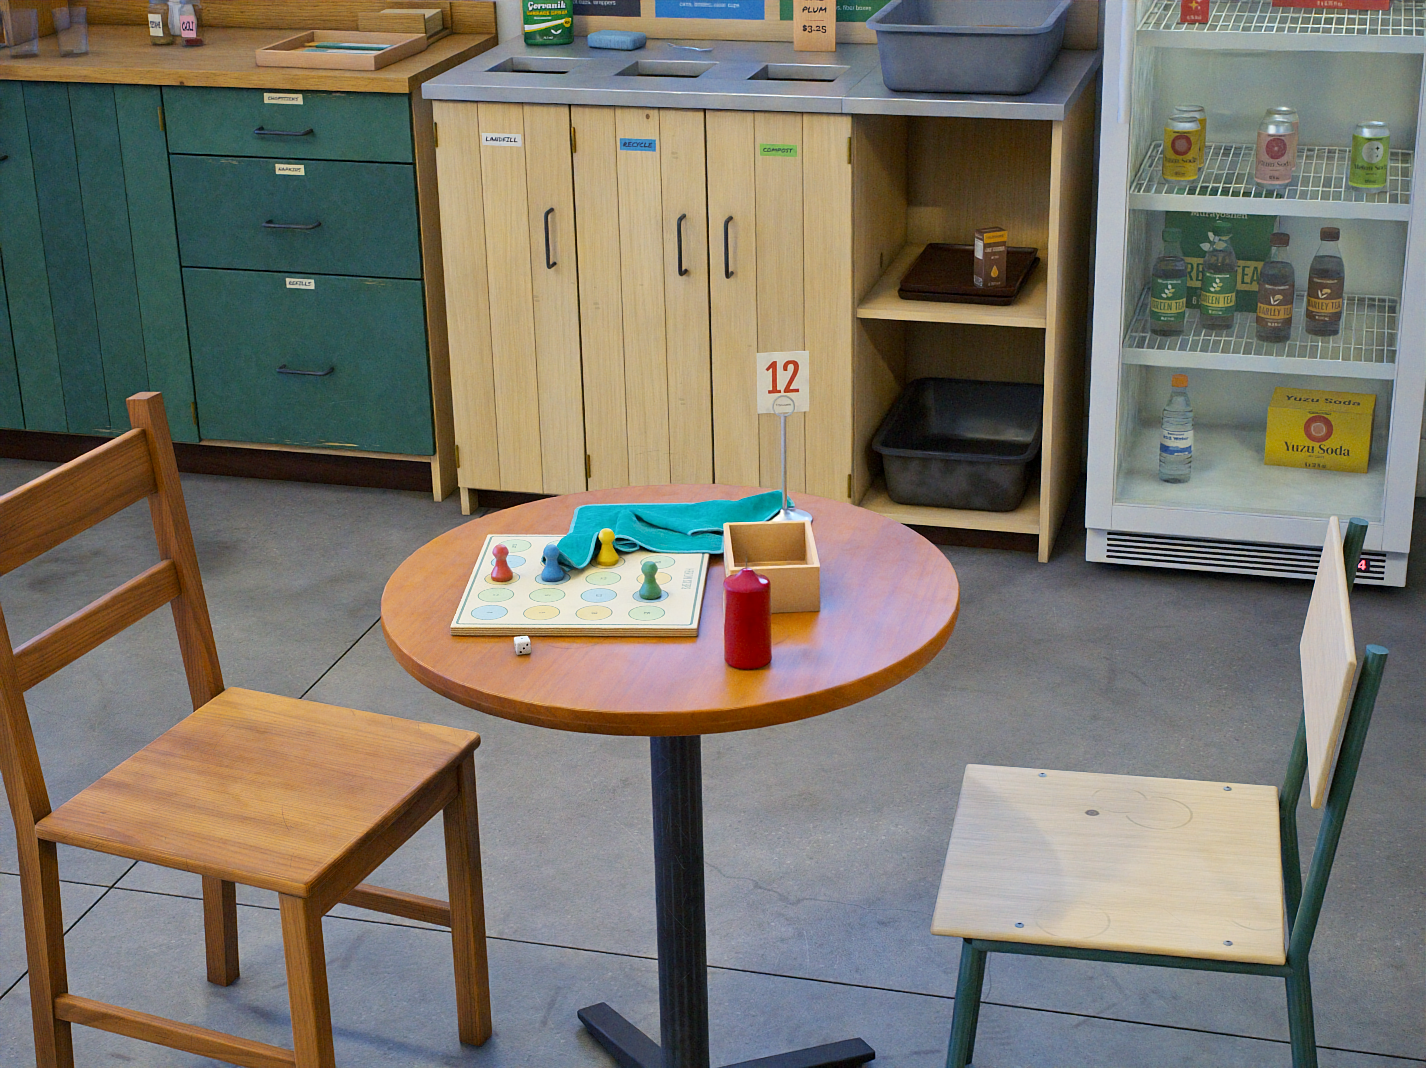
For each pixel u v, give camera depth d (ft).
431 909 10.023
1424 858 11.490
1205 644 13.882
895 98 14.127
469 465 15.905
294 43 16.016
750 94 14.349
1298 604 14.399
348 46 15.978
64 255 16.382
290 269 15.943
